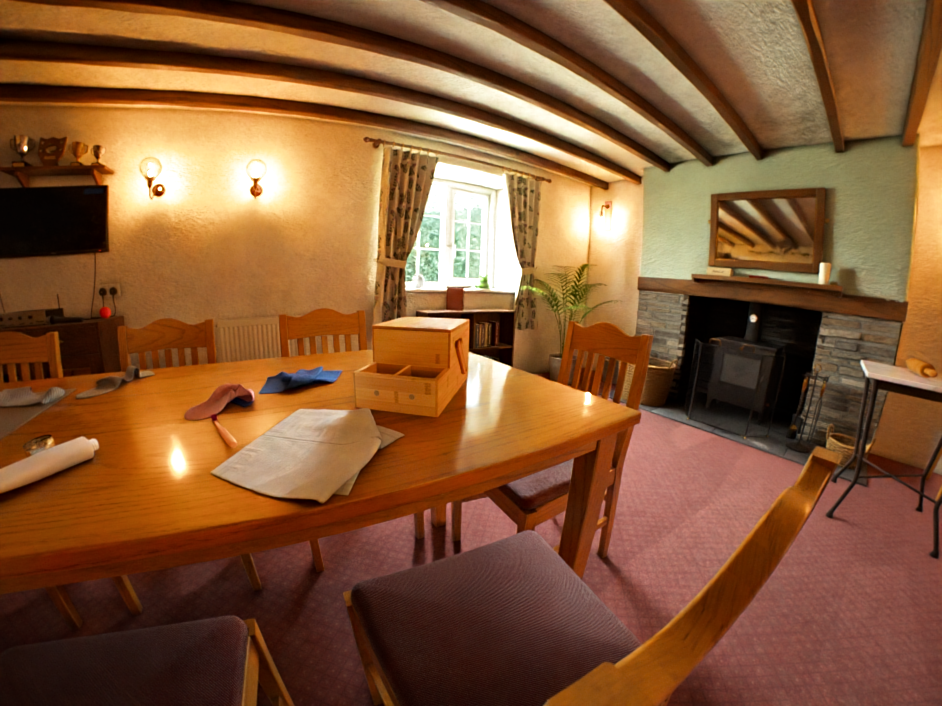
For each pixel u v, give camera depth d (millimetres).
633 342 1028
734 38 1017
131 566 250
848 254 1620
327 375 812
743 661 647
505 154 2789
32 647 257
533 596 514
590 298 3991
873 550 903
